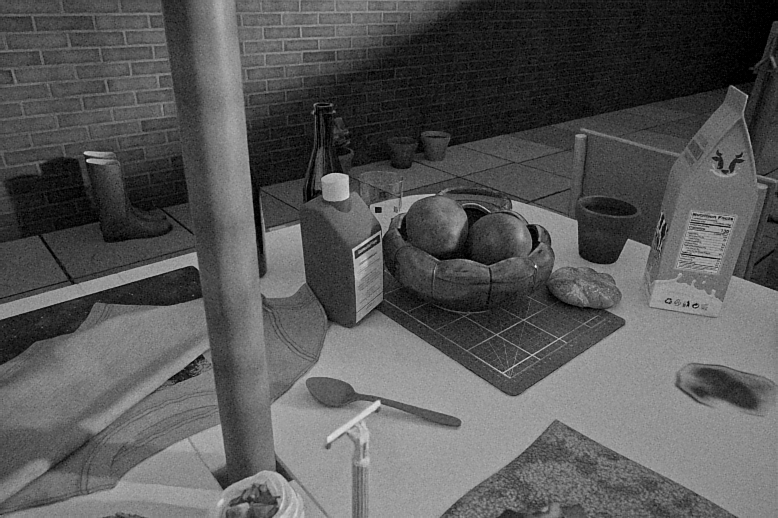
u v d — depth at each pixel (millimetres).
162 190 2863
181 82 302
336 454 475
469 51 3945
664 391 563
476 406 535
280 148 3227
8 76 2282
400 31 3491
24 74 2314
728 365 605
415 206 637
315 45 3140
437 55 3762
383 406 531
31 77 2333
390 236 664
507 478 456
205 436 490
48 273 2231
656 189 974
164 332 602
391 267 664
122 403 500
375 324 658
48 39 2325
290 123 3212
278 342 611
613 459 477
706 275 672
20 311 661
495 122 4408
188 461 464
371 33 3356
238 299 362
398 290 725
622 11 5019
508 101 4421
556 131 4687
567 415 527
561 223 956
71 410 501
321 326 643
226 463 441
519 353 608
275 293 716
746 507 438
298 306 678
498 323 661
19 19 2240
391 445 486
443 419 508
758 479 464
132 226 2517
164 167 2829
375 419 515
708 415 532
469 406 534
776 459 484
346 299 626
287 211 2896
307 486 445
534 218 974
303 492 439
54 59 2364
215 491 438
